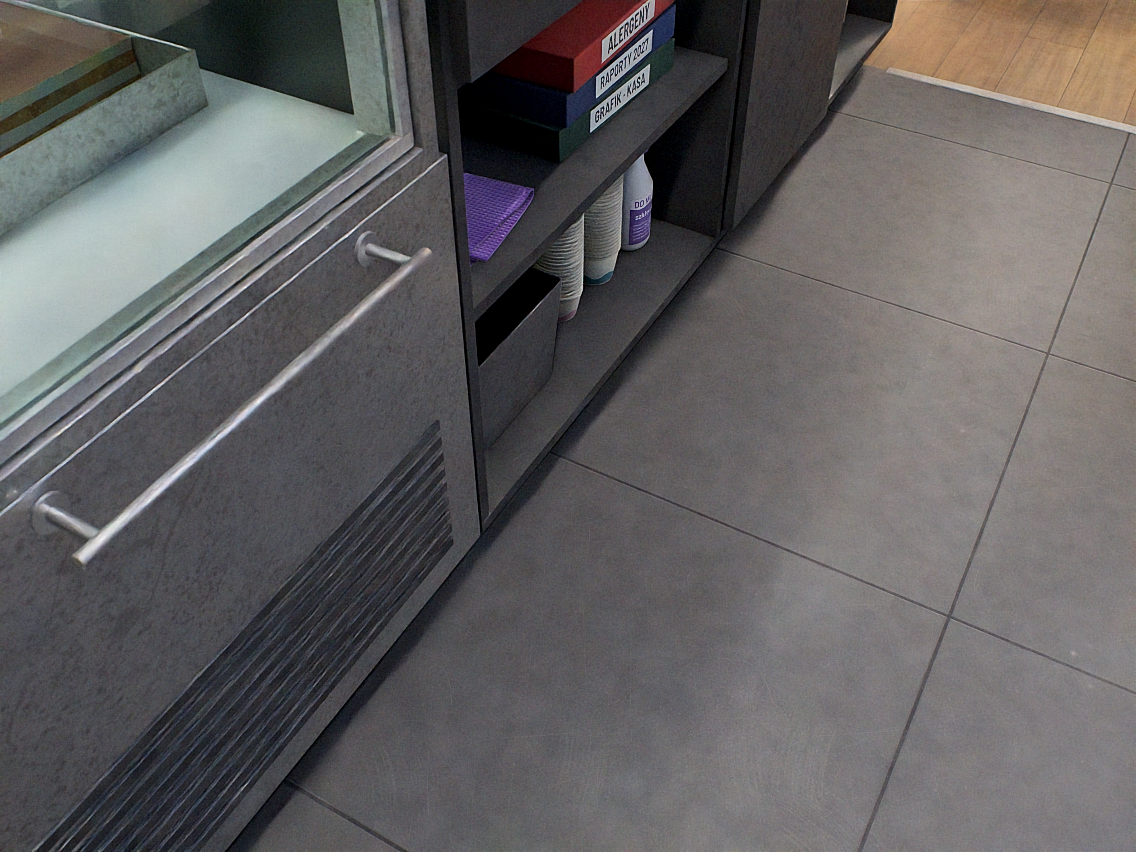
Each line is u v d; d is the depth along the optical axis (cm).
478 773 122.7
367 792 121.0
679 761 123.8
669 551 145.9
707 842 116.9
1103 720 127.5
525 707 128.8
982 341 177.8
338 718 127.6
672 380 170.7
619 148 138.5
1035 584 142.0
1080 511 151.1
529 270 144.2
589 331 160.9
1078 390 169.2
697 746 125.1
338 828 117.9
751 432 162.3
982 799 120.4
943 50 254.9
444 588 141.4
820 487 154.3
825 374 171.8
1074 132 227.4
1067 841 116.9
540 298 146.1
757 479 155.4
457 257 105.7
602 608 139.2
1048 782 121.8
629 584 141.9
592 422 163.8
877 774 122.6
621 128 142.2
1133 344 177.3
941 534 148.1
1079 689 130.5
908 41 258.3
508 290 148.3
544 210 128.2
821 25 182.8
